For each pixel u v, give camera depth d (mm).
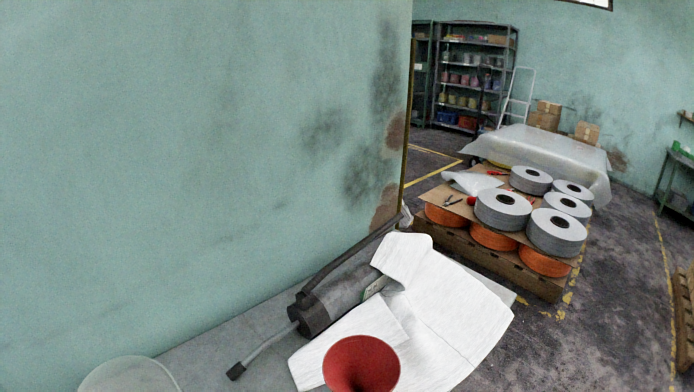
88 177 218
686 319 877
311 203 444
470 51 4199
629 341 1035
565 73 3200
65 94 174
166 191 284
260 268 422
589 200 1663
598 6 2441
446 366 337
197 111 275
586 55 2847
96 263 248
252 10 265
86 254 237
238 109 307
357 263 458
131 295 290
